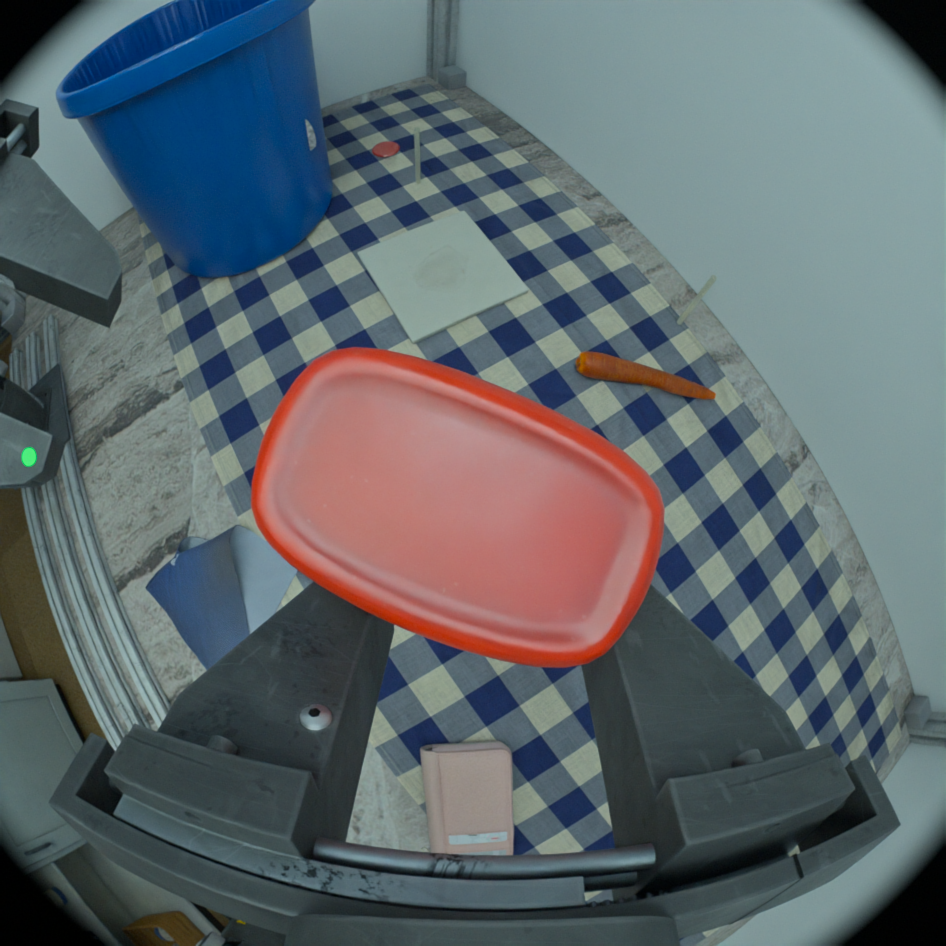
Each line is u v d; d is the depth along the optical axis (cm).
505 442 8.4
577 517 8.3
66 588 40.5
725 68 29.7
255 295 51.7
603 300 54.0
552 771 39.6
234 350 49.5
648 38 34.0
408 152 59.9
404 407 8.3
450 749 37.9
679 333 53.6
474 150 60.7
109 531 43.0
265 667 8.5
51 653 106.8
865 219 27.9
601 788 39.2
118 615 38.8
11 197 7.0
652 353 52.5
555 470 8.3
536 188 58.9
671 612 10.6
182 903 77.3
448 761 36.8
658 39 33.1
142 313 50.6
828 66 20.0
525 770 39.6
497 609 8.1
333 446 8.2
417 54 61.7
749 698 7.7
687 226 50.1
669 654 9.2
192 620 39.3
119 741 34.7
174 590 39.0
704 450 49.6
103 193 49.6
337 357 8.2
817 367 43.7
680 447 49.5
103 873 74.5
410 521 8.2
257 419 47.5
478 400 8.3
